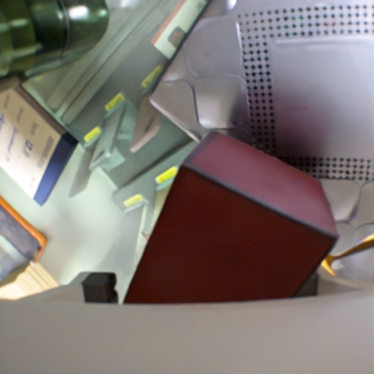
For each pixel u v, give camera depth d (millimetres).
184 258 97
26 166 276
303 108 122
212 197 87
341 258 194
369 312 61
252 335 58
